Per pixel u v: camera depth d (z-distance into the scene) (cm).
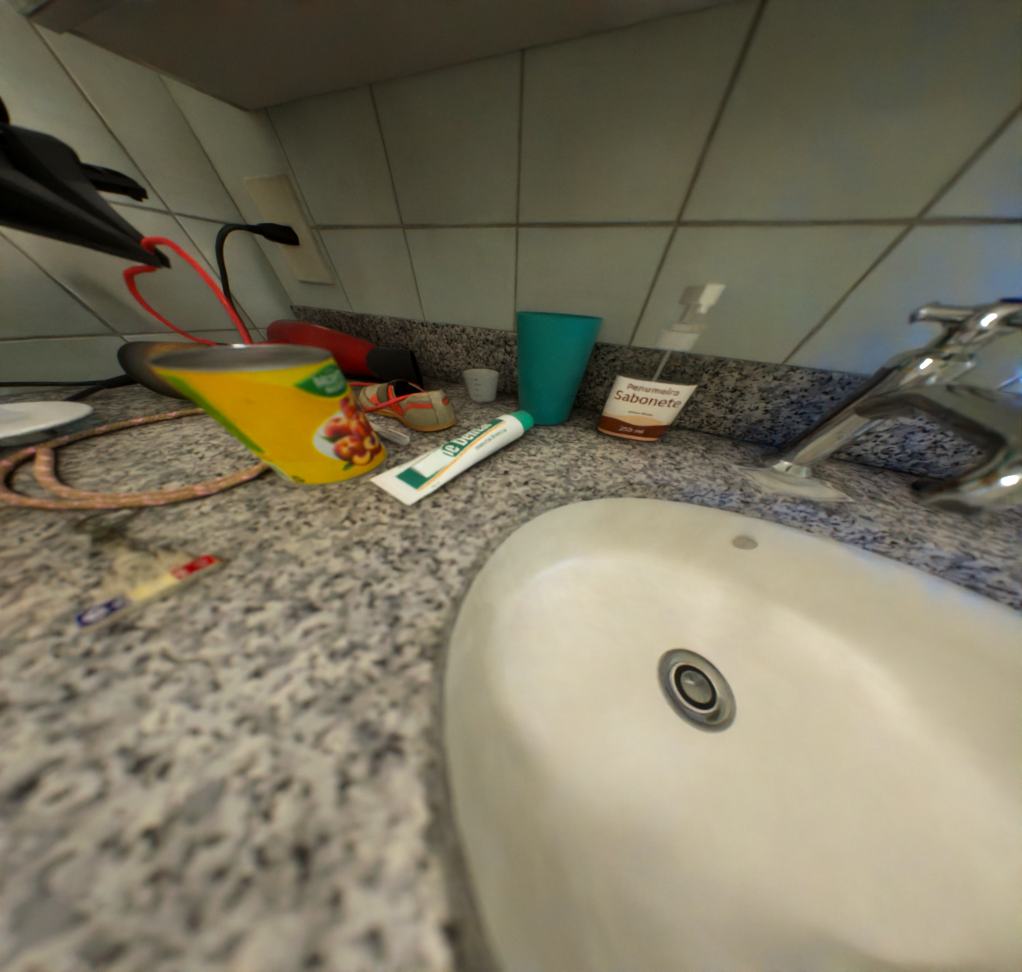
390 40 17.5
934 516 19.8
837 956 12.5
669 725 19.4
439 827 7.1
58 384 28.3
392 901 6.0
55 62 23.2
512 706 18.8
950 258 16.9
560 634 23.9
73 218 16.3
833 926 13.2
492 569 19.5
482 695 17.2
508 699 19.0
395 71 19.9
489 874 9.1
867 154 15.5
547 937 9.3
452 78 19.6
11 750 7.5
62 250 26.9
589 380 31.1
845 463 26.2
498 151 21.4
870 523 18.6
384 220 28.8
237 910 5.8
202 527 14.5
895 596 20.5
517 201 23.4
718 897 13.6
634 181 19.7
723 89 15.8
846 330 21.1
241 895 6.0
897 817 16.3
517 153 21.2
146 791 7.1
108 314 30.6
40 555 12.5
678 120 17.1
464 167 23.0
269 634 10.4
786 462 23.2
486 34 16.6
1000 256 16.2
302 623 10.8
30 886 5.9
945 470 23.7
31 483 16.5
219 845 6.5
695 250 21.1
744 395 25.8
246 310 40.0
